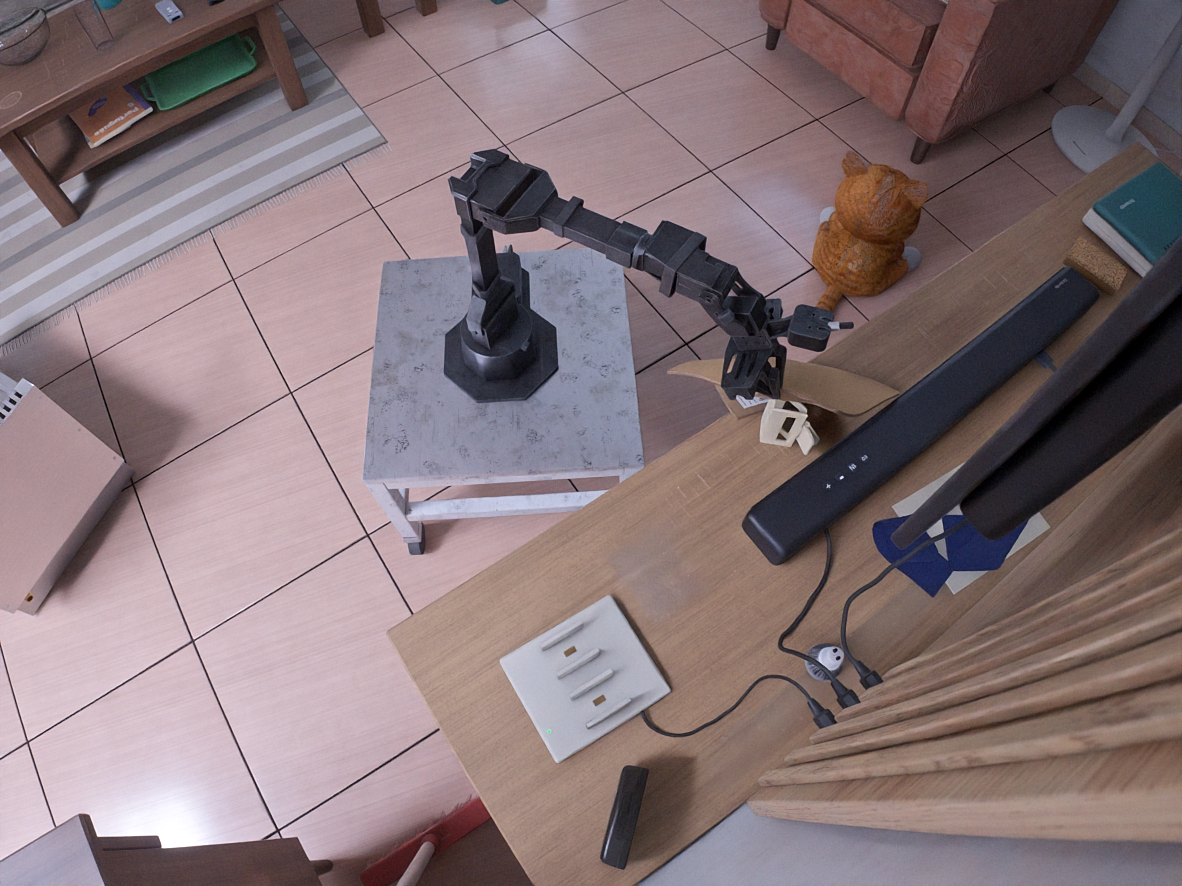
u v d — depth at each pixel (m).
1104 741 0.192
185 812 1.293
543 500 1.381
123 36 1.801
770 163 2.086
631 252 0.869
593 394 1.284
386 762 1.348
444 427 1.257
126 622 1.471
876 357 1.154
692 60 2.322
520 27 2.422
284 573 1.525
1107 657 0.266
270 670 1.428
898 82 1.938
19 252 1.982
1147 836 0.161
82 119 1.998
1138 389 0.360
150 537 1.563
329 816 1.298
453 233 1.967
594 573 0.995
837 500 0.976
